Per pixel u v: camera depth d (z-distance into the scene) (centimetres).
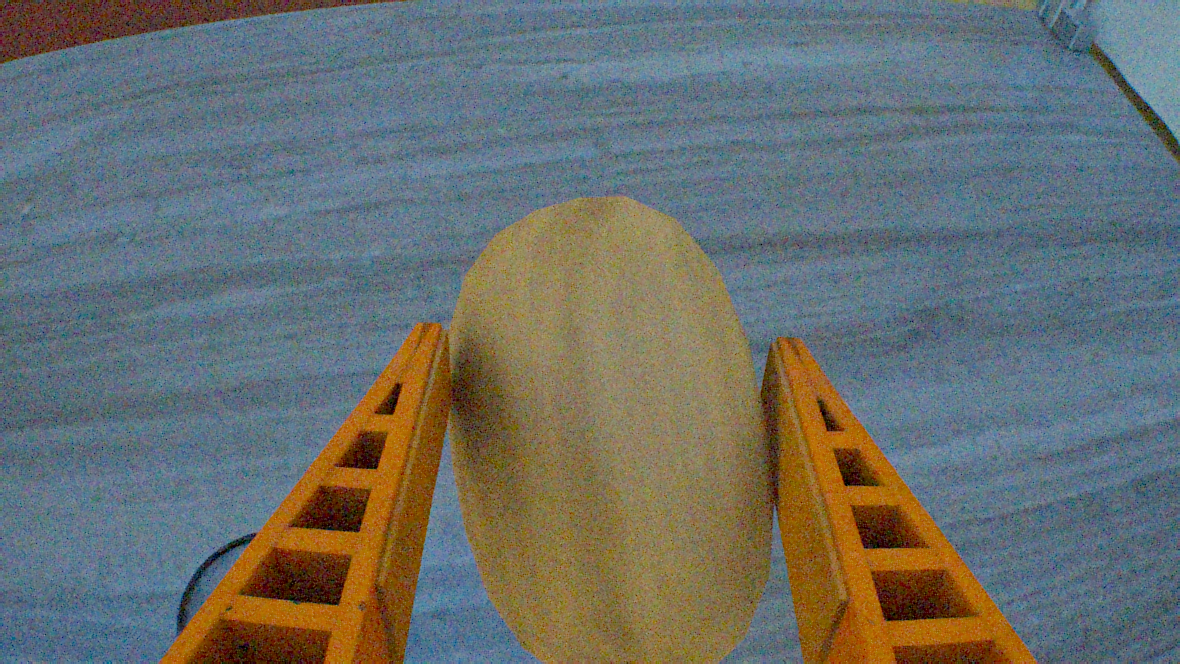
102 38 85.0
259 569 9.4
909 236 48.3
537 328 13.6
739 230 46.9
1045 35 66.0
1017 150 55.0
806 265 46.0
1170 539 38.0
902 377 42.2
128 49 51.8
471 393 14.3
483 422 14.0
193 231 42.9
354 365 39.3
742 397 12.9
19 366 36.8
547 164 48.4
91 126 47.1
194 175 45.3
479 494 14.2
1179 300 48.5
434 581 33.7
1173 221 53.4
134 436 35.7
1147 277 49.3
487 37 55.1
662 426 12.7
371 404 12.0
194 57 51.6
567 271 13.6
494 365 13.9
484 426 14.0
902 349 43.3
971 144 54.5
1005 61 61.9
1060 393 42.8
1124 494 39.4
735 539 12.6
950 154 53.5
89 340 38.3
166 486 34.5
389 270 42.7
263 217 44.0
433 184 46.6
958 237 48.9
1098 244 50.4
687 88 54.0
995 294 46.5
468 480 14.4
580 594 13.2
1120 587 36.2
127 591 31.5
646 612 12.8
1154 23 59.4
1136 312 47.3
